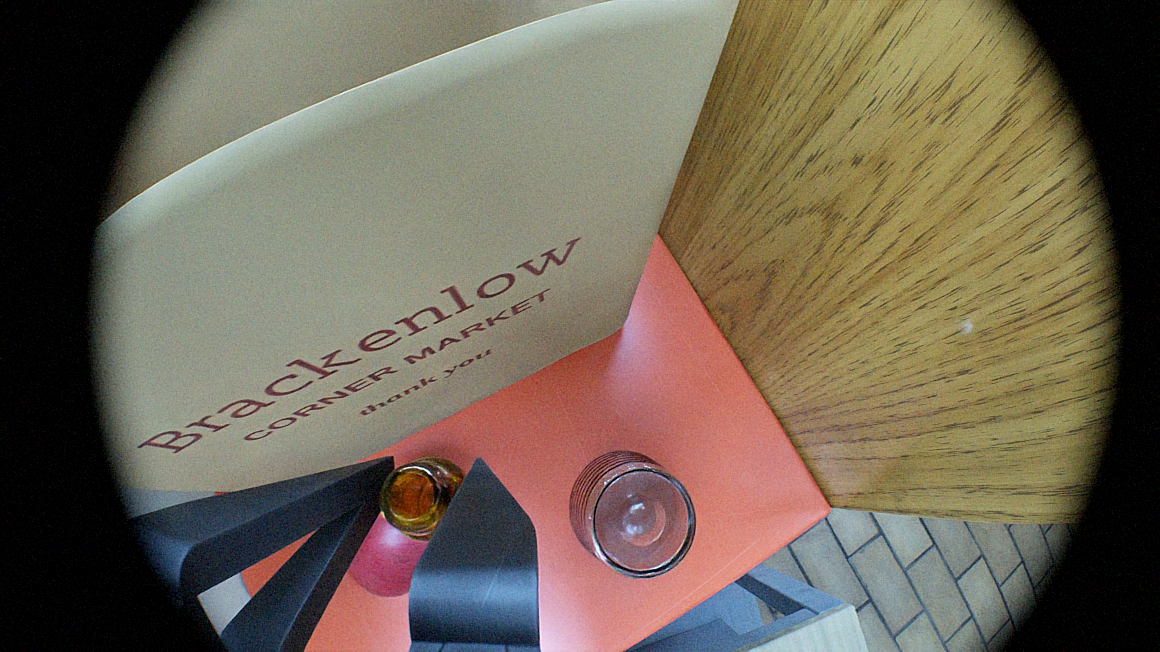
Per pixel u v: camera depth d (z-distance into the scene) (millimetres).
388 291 149
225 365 133
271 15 193
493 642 61
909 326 200
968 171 144
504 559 70
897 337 210
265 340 134
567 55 100
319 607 98
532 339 279
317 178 94
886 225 188
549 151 128
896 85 153
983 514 199
